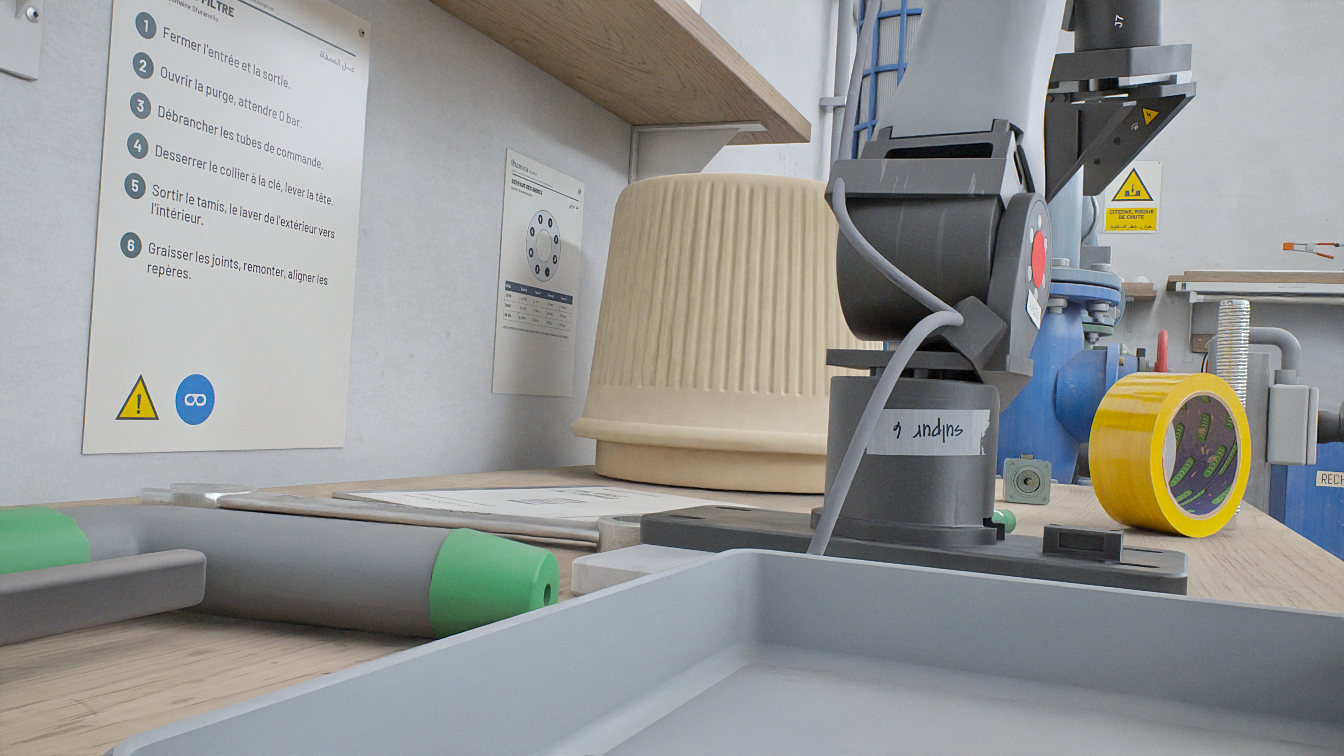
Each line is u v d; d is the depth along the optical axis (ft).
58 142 1.836
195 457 2.139
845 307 1.372
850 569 0.909
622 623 0.716
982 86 1.396
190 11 2.071
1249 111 13.706
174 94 2.046
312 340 2.423
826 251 2.838
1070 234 4.784
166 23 2.022
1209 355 4.208
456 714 0.538
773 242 2.792
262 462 2.306
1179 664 0.812
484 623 0.907
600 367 2.998
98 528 0.942
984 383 1.266
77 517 0.938
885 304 1.343
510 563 0.913
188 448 2.116
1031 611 0.854
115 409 1.959
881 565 0.900
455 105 2.895
